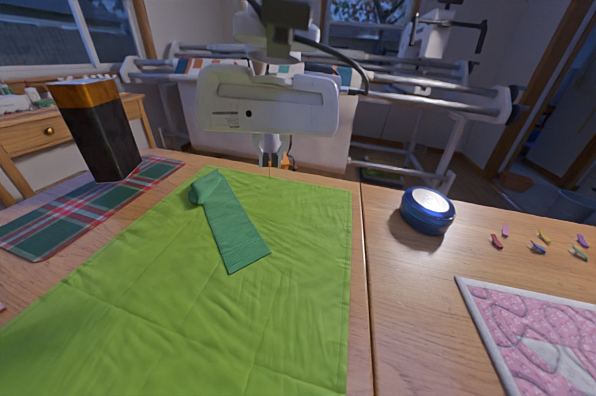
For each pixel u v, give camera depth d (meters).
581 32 1.587
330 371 0.194
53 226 0.320
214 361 0.194
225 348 0.204
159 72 1.771
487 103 1.150
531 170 2.670
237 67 0.218
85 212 0.355
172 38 1.997
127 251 0.294
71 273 0.255
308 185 0.488
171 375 0.181
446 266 0.310
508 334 0.222
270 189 0.464
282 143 0.286
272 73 1.285
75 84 0.315
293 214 0.397
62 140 0.997
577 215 1.496
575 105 2.260
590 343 0.214
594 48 2.114
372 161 2.115
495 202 1.894
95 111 0.348
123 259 0.282
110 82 0.388
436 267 0.307
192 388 0.175
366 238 0.356
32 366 0.174
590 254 0.342
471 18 2.112
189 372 0.184
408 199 0.387
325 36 2.611
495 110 1.046
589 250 0.351
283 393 0.178
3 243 0.282
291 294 0.261
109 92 0.385
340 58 0.190
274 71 1.286
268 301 0.251
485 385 0.186
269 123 0.256
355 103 1.300
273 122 0.256
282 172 0.535
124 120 0.430
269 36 0.165
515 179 2.051
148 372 0.181
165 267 0.278
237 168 0.539
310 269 0.295
